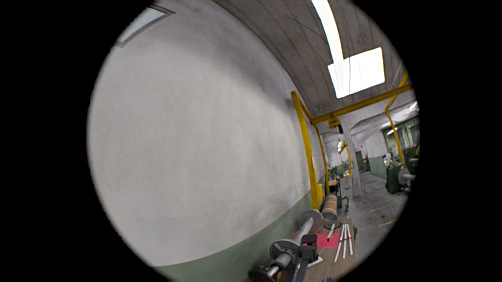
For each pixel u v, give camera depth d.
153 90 0.351
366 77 2.436
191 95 0.519
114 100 0.192
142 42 0.268
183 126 0.451
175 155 0.389
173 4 0.396
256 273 0.275
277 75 2.082
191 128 0.482
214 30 0.840
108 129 0.169
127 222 0.132
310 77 3.360
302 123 1.723
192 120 0.496
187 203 0.359
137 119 0.282
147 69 0.321
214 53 0.749
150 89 0.339
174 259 0.184
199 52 0.620
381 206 1.240
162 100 0.385
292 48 2.568
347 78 2.869
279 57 2.919
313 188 1.367
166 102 0.401
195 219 0.353
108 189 0.122
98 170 0.106
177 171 0.376
